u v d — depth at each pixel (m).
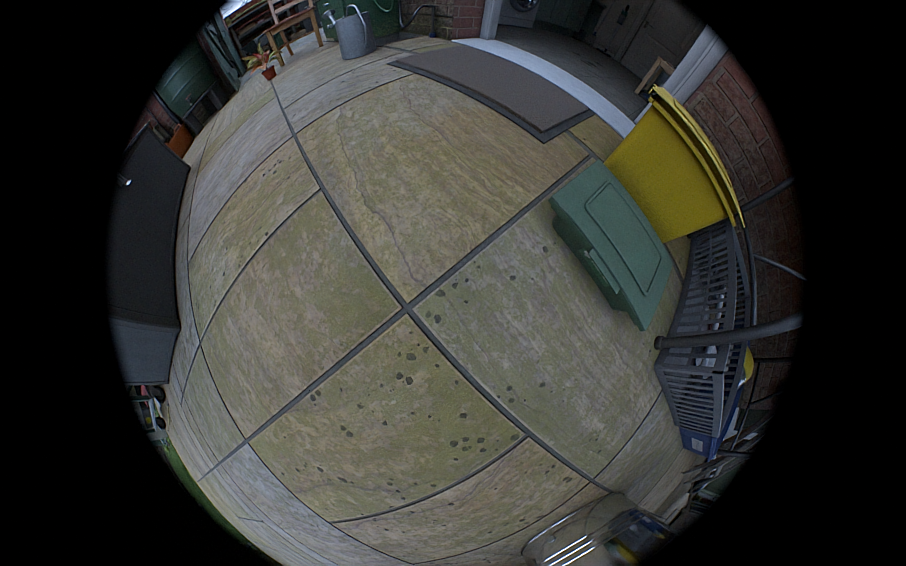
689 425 0.182
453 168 0.352
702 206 0.150
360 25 0.352
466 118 0.394
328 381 0.250
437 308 0.290
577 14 0.717
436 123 0.384
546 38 0.860
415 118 0.386
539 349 0.285
